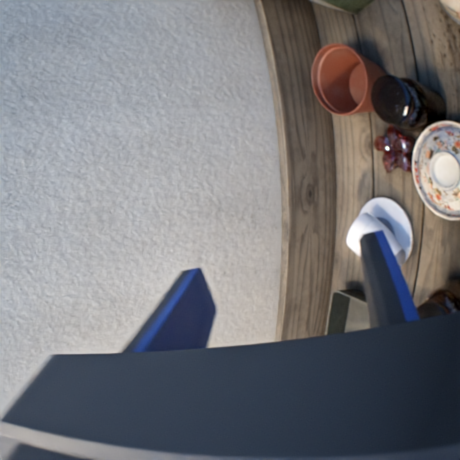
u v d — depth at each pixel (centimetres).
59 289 48.8
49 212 45.9
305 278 55.1
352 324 52.4
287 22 42.2
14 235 45.7
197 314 11.5
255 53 45.3
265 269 55.4
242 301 56.0
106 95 43.2
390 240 37.1
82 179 45.6
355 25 35.8
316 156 49.4
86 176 45.6
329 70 40.4
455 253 29.5
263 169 50.6
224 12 42.6
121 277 50.2
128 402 5.8
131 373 6.5
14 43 39.1
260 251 54.3
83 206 46.5
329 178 51.1
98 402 6.2
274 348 5.0
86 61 41.5
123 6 40.1
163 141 46.3
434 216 32.5
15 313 48.4
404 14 26.0
